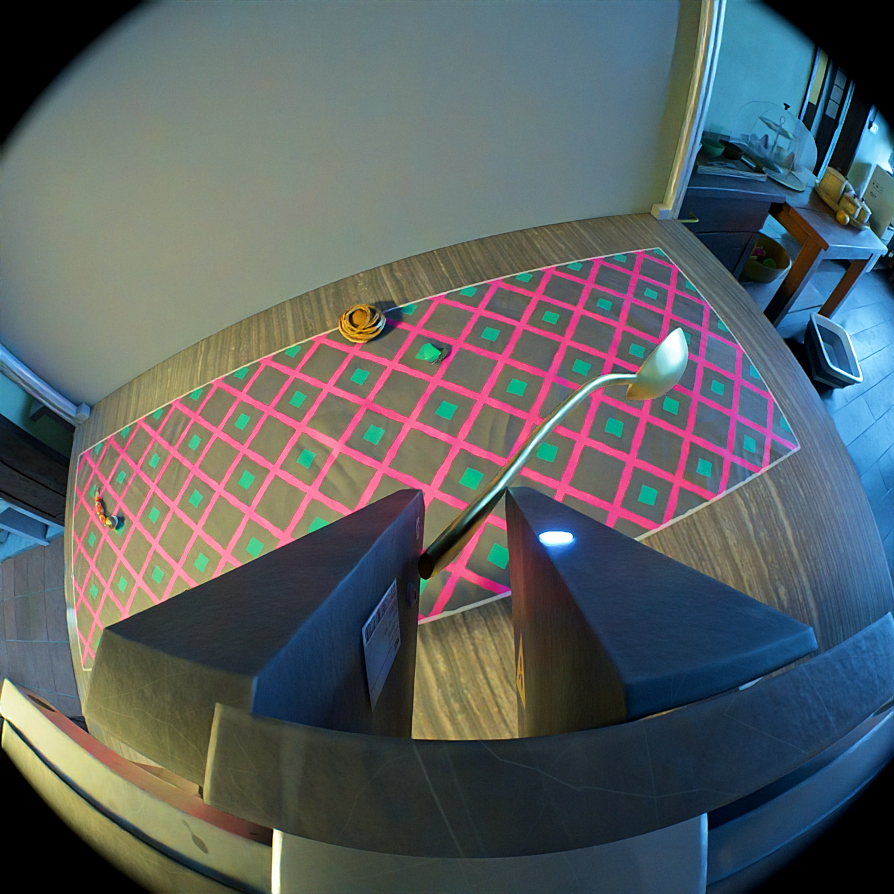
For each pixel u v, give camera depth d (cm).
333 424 51.1
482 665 37.5
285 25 22.2
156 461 52.1
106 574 44.5
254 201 44.0
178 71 21.3
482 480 46.1
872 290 156.1
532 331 54.4
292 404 53.2
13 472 75.9
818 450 42.1
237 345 59.9
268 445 50.9
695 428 45.9
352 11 23.3
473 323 55.9
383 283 61.6
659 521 41.7
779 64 59.8
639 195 61.7
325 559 5.0
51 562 128.3
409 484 46.7
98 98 17.3
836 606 32.2
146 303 49.4
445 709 35.7
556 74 37.0
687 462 44.2
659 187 60.2
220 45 21.0
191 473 50.4
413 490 11.3
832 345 131.3
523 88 39.0
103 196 29.9
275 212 47.2
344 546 5.7
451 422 49.6
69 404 55.4
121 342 52.7
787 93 73.8
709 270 58.3
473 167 50.8
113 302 45.3
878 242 74.6
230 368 57.9
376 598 5.7
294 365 56.2
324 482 47.8
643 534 41.4
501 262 61.3
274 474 49.0
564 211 62.9
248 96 29.5
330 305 60.8
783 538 38.1
